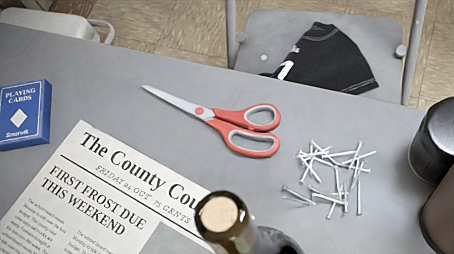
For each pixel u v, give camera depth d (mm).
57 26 1278
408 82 935
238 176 555
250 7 1580
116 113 603
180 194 546
